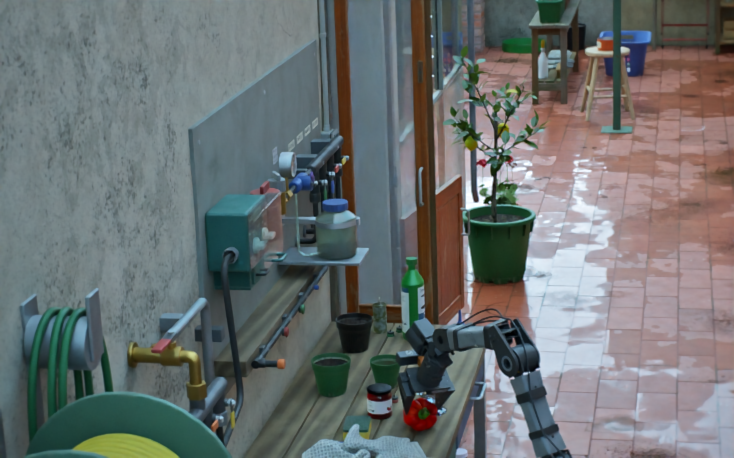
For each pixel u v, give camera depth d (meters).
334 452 3.895
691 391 5.888
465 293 7.122
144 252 3.263
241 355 3.749
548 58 11.918
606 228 8.055
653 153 9.607
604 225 8.110
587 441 5.482
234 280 3.701
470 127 7.251
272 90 4.224
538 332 6.582
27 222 2.671
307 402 4.311
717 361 6.176
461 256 6.744
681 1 13.305
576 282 7.214
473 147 7.157
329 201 4.305
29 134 2.673
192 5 3.559
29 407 2.605
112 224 3.075
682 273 7.281
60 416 2.492
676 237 7.852
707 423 5.592
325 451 3.903
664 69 12.328
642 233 7.943
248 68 4.025
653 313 6.758
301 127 4.555
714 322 6.617
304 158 4.473
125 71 3.136
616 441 5.473
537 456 3.685
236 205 3.684
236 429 3.965
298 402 4.314
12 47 2.600
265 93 4.153
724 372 6.060
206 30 3.668
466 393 4.330
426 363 3.950
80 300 2.911
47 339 2.642
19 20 2.627
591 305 6.893
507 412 5.764
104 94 3.021
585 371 6.130
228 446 3.898
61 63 2.805
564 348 6.386
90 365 2.658
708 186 8.793
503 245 7.149
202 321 3.525
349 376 4.490
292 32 4.485
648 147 9.766
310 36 4.693
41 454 2.257
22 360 2.656
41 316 2.679
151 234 3.303
